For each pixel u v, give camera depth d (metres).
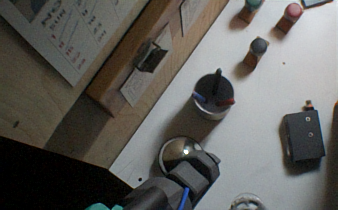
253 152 1.205
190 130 1.216
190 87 1.226
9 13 0.403
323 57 1.221
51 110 0.632
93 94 0.689
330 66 1.218
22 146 2.149
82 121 0.782
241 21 1.238
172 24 0.783
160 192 0.837
